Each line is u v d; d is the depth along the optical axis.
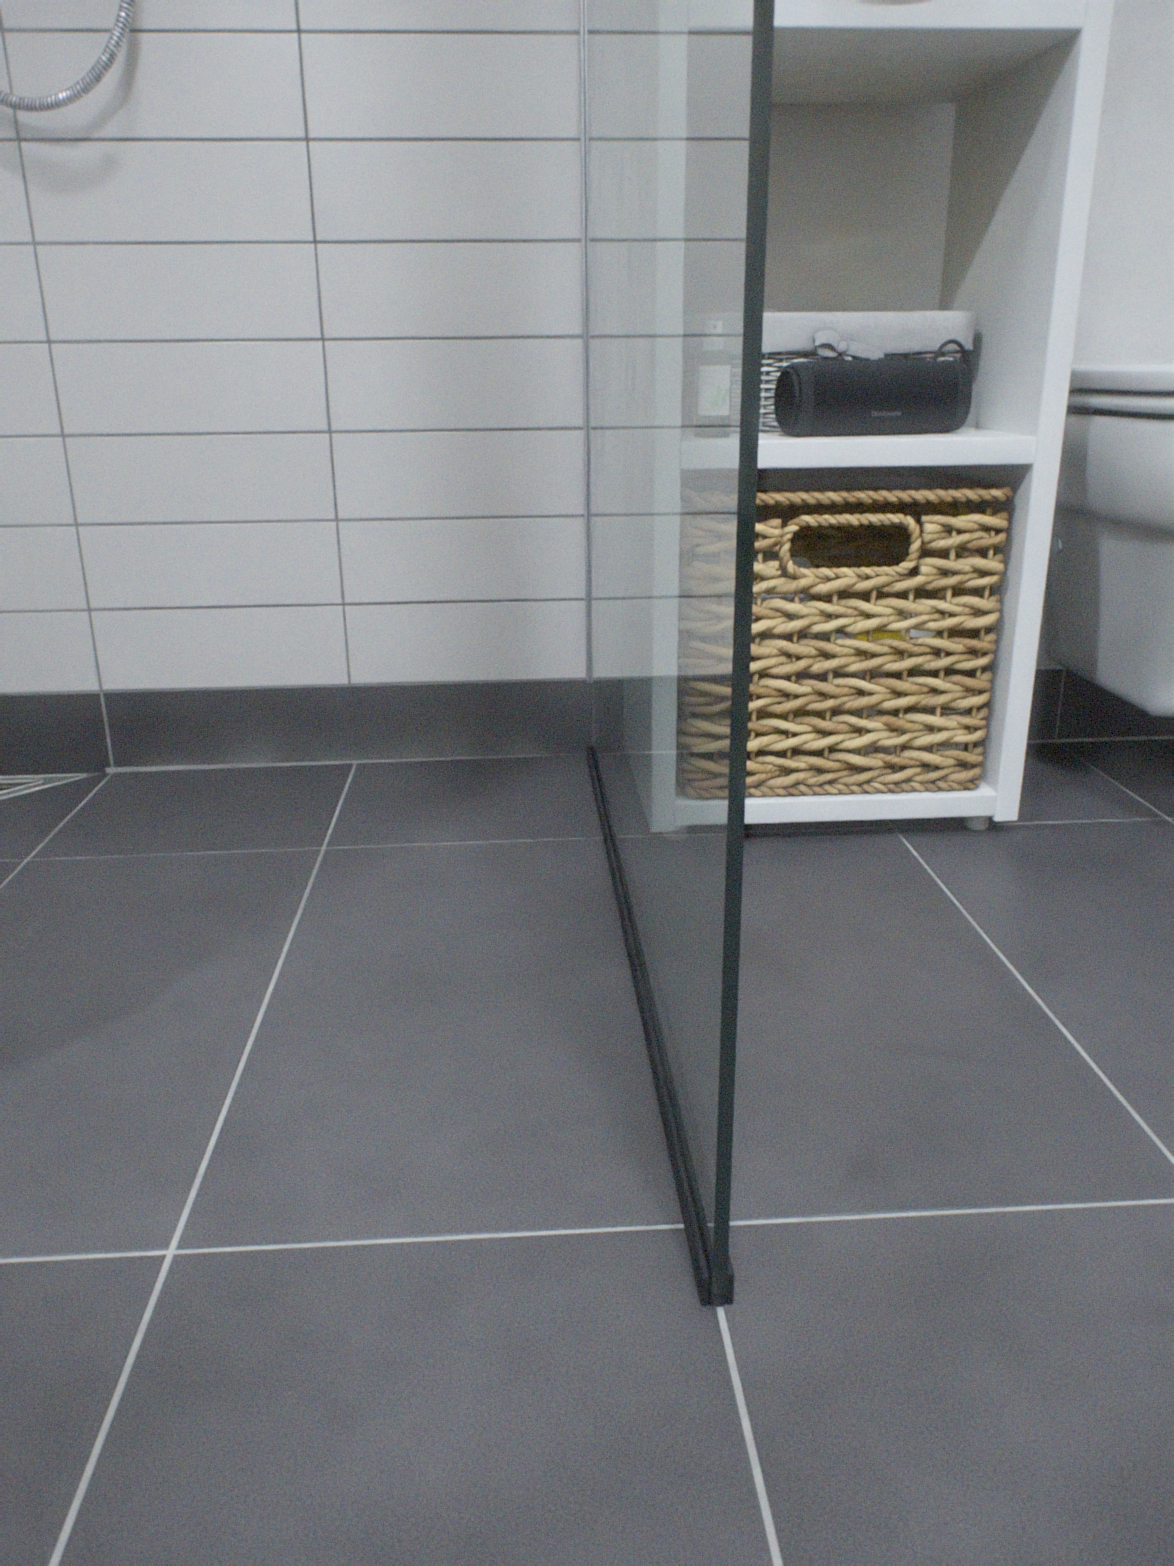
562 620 1.471
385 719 1.499
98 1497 0.529
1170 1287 0.641
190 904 1.116
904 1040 0.877
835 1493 0.526
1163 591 1.187
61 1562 0.500
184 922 1.080
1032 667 1.183
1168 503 1.090
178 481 1.389
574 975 0.975
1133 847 1.218
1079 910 1.080
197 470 1.386
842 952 1.008
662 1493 0.527
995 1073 0.835
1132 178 1.345
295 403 1.368
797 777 1.212
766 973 0.975
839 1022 0.901
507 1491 0.529
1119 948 1.010
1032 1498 0.523
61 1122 0.793
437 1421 0.565
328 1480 0.535
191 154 1.278
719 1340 0.610
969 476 1.275
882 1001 0.930
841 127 1.309
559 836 1.264
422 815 1.330
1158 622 1.216
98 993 0.957
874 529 1.411
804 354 1.203
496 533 1.431
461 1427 0.561
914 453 1.108
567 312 1.354
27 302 1.316
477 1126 0.783
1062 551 1.387
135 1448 0.552
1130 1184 0.721
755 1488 0.529
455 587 1.450
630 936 0.997
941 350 1.172
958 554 1.275
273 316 1.336
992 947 1.016
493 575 1.448
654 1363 0.596
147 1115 0.799
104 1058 0.866
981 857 1.197
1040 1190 0.717
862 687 1.185
